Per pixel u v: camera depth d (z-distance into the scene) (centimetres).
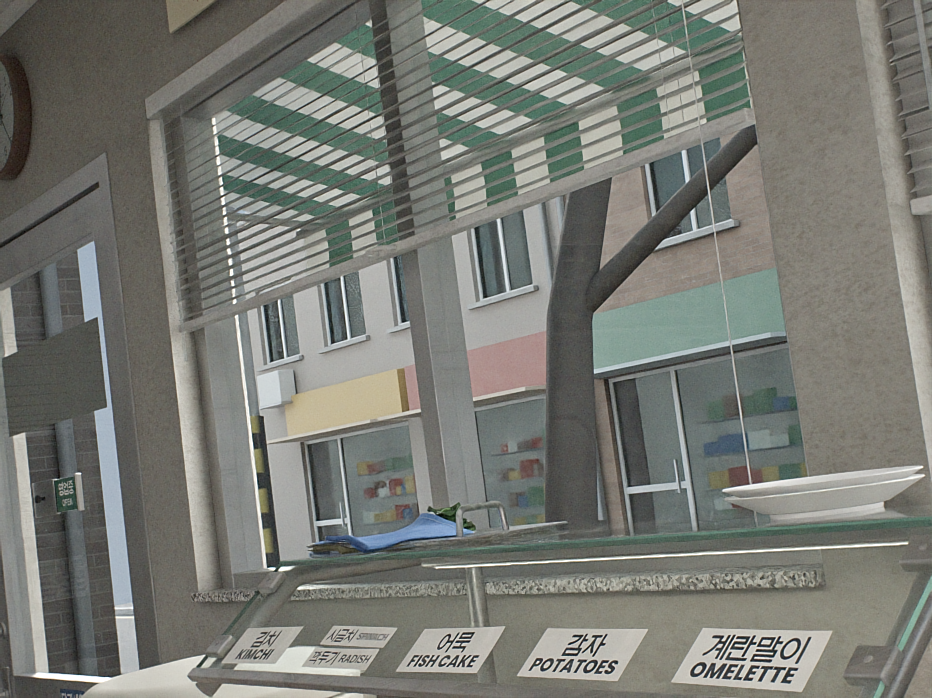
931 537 104.0
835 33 155.3
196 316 292.1
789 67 160.5
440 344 228.8
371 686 141.6
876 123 152.0
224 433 288.7
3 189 362.7
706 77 174.6
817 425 159.8
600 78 186.9
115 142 307.0
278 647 163.9
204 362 290.2
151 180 293.7
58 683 351.5
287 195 256.2
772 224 163.5
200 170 283.8
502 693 124.9
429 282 229.3
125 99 301.9
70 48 324.0
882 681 96.3
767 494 124.8
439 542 169.1
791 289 161.8
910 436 150.1
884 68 154.3
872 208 152.5
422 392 229.6
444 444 226.2
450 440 227.1
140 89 295.8
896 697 97.3
